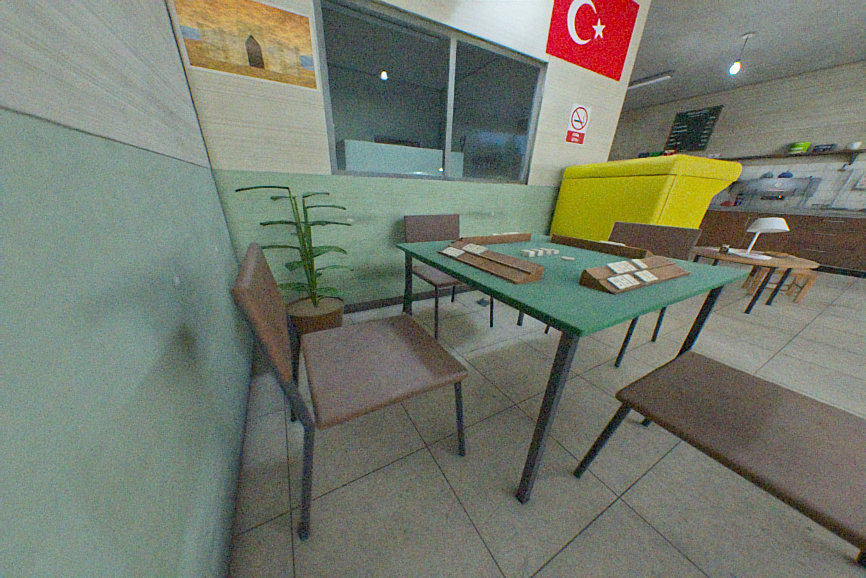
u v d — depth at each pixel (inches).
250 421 38.53
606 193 74.97
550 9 68.15
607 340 62.94
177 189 29.47
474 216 81.03
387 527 26.86
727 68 135.48
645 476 32.48
